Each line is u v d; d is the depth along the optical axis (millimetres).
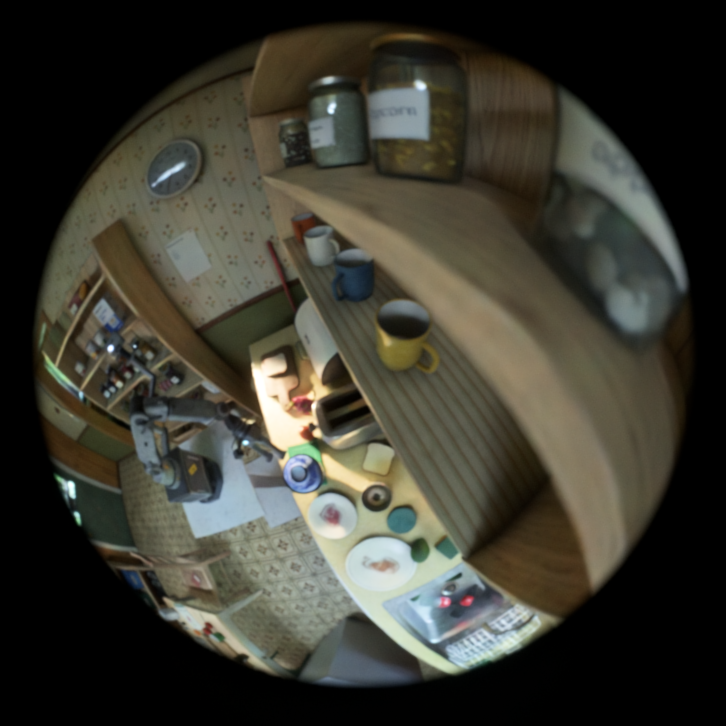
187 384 1015
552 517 121
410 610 363
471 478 239
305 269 538
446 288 56
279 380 885
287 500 1303
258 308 1249
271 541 1089
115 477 940
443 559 449
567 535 72
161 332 688
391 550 493
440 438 279
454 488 235
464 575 472
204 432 768
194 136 285
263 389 883
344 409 622
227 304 1094
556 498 148
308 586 853
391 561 466
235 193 656
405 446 277
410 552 456
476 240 62
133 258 470
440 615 331
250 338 1390
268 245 954
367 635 424
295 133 323
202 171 465
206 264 836
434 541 500
